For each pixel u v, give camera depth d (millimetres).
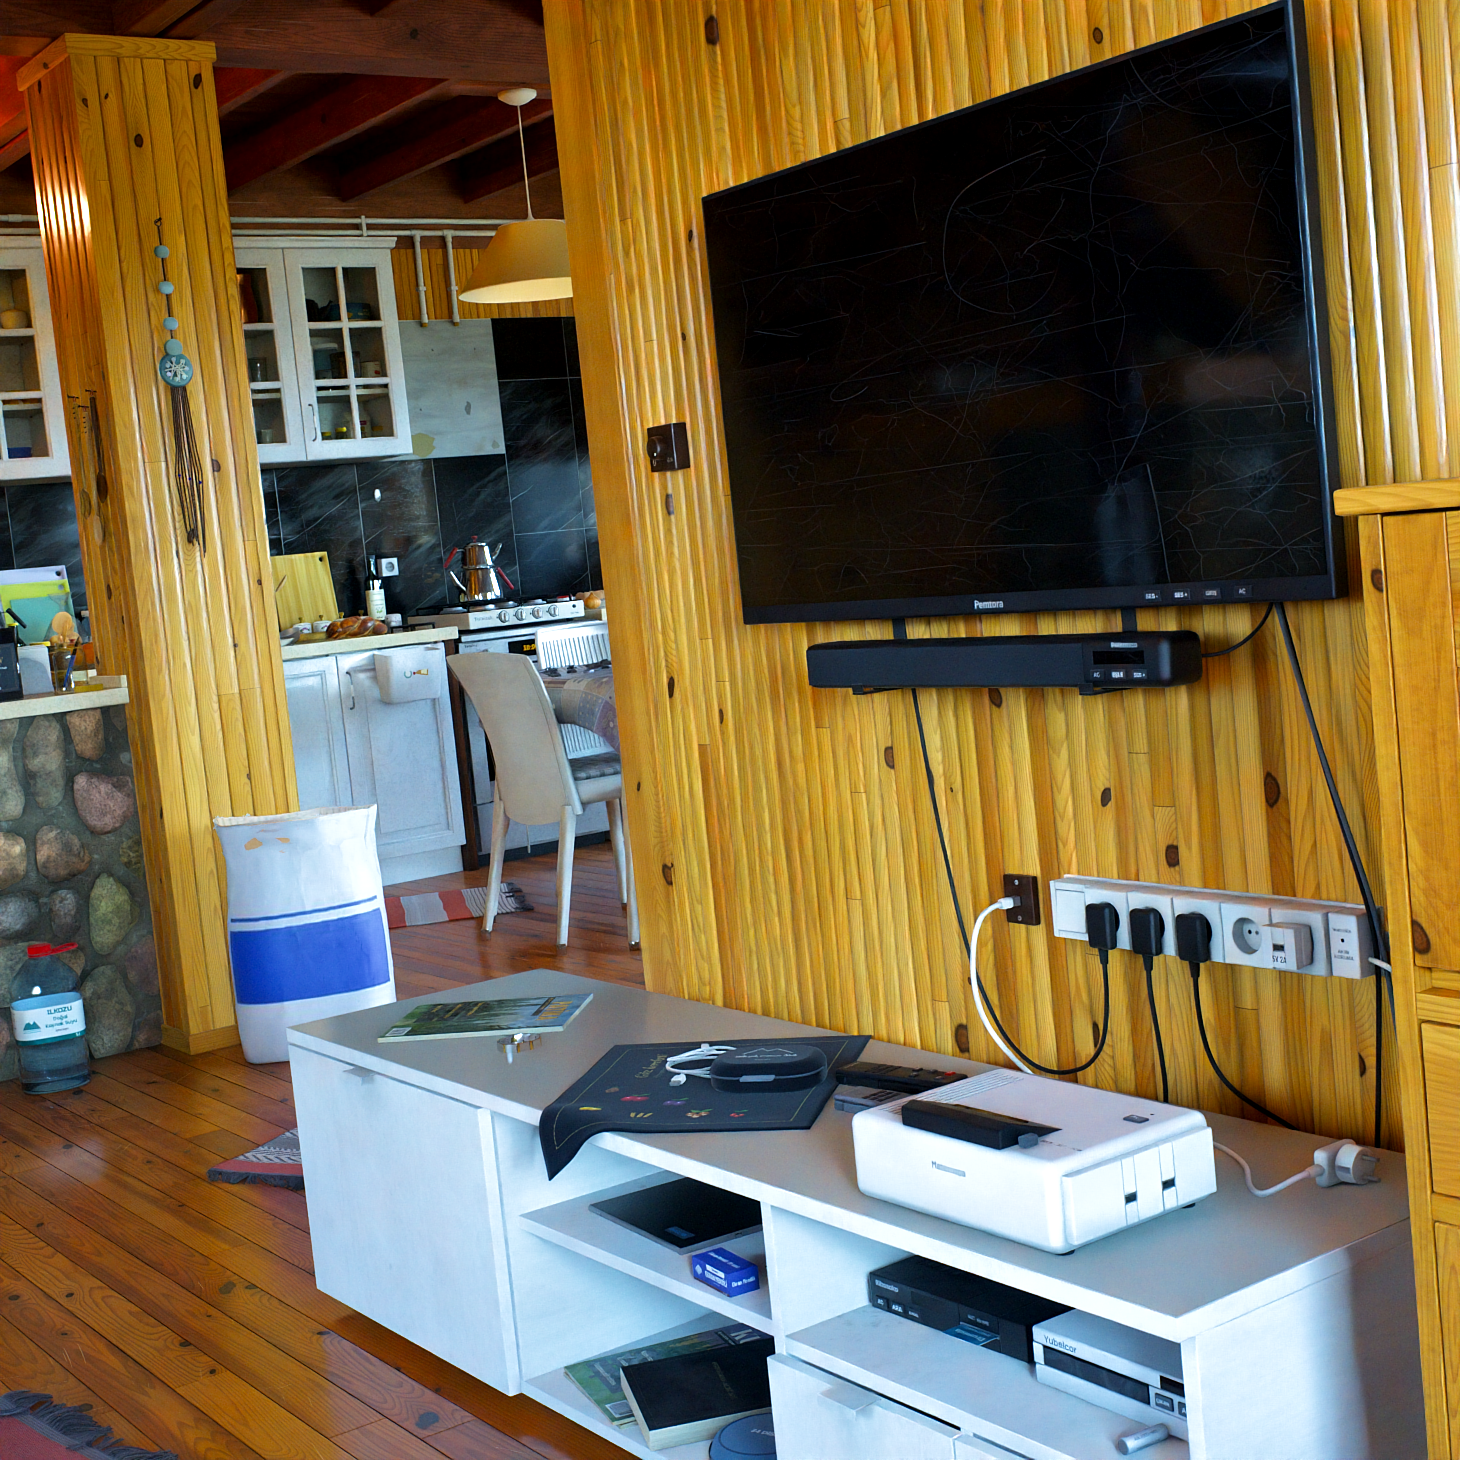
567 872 5853
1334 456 1962
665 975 3201
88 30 4938
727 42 2787
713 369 2909
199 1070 4876
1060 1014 2505
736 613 2940
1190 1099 2349
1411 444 2003
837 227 2483
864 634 2719
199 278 5050
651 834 3182
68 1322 3246
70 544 7358
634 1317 2815
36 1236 3714
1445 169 1933
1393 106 1975
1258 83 1959
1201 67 2011
